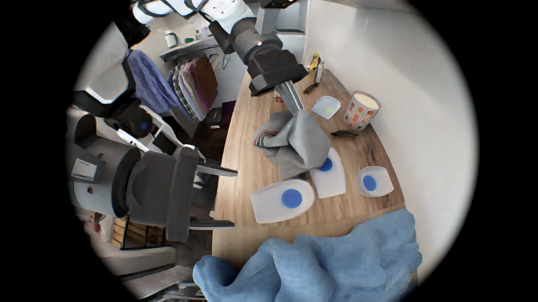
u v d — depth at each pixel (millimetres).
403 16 117
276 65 193
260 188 254
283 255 132
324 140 265
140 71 563
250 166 282
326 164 270
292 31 786
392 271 108
